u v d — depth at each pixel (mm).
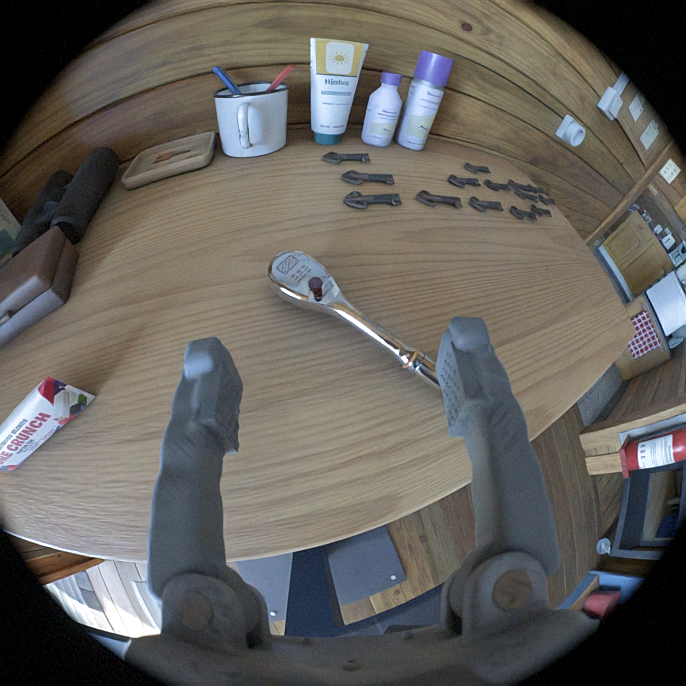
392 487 120
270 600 597
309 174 227
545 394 157
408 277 182
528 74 199
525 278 209
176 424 68
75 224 139
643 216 1357
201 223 181
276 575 656
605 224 716
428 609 110
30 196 144
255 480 113
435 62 168
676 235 1048
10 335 99
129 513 89
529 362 167
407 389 145
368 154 266
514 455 53
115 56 79
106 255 157
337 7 122
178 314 145
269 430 126
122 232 170
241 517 103
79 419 103
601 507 842
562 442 1027
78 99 95
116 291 145
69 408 91
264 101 176
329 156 241
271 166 229
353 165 247
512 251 224
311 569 498
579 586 577
